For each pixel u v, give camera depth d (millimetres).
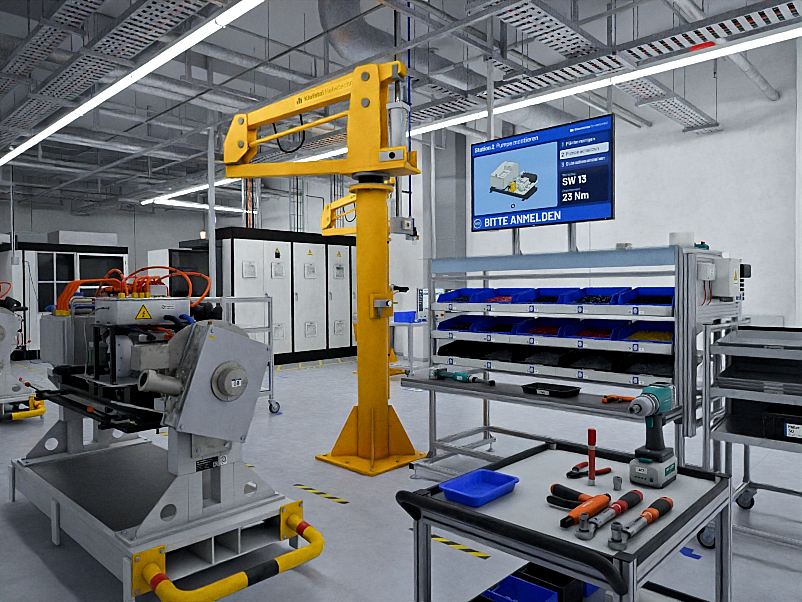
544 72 5203
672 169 7942
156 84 6311
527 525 1183
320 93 4664
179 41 4395
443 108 6195
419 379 3934
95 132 9213
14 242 10533
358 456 4540
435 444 4192
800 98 6546
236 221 15791
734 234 7432
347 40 5390
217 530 2588
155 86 6331
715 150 7568
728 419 3115
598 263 3317
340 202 9784
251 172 5048
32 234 11404
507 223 3760
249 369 2654
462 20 4242
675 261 3027
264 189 12982
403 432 4571
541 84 5477
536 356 3827
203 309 3153
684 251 3022
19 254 11206
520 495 1354
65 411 3707
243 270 9765
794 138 6969
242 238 9779
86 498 2977
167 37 5333
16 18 6070
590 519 1163
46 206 14080
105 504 2891
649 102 6164
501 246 9885
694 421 3020
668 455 1433
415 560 1321
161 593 2217
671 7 5599
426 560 1325
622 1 6401
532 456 1668
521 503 1304
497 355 4019
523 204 3675
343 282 11394
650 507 1216
